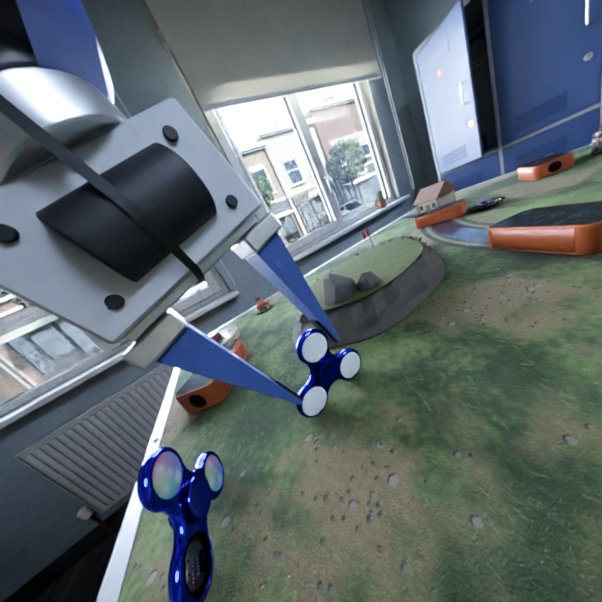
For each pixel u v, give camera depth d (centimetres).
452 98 131.9
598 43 92.5
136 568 12.9
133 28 100.0
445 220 52.6
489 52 116.6
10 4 5.6
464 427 11.8
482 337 16.6
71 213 6.4
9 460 94.9
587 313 14.5
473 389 13.4
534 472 9.1
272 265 12.9
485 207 46.3
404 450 12.1
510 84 116.8
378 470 11.8
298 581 9.4
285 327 37.4
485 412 12.0
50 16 6.3
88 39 7.5
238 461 16.6
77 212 6.4
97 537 113.1
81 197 6.6
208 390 24.3
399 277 25.1
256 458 16.1
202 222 9.4
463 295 22.5
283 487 13.3
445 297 23.6
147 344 9.1
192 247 9.4
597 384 10.8
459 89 125.9
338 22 139.0
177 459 12.5
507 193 49.6
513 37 108.2
